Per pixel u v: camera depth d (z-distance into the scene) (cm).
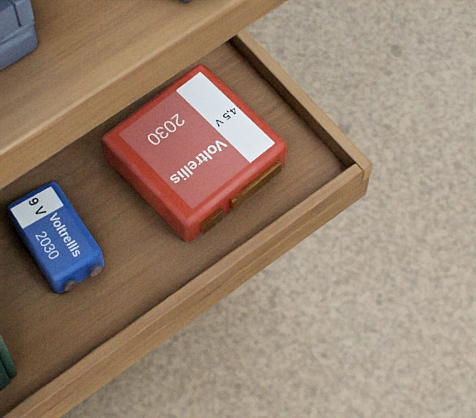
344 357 71.1
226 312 72.4
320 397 70.0
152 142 56.6
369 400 69.9
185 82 58.1
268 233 55.6
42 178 58.3
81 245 54.8
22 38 36.5
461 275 73.3
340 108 78.6
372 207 75.4
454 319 72.1
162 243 56.7
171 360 71.1
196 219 55.1
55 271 54.3
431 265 73.6
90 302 55.4
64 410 54.5
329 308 72.4
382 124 78.0
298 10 82.0
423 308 72.4
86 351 54.4
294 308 72.5
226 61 61.2
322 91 79.2
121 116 59.8
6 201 57.8
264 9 39.7
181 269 56.1
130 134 56.8
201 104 57.5
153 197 56.1
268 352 71.2
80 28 37.8
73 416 69.6
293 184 58.1
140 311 55.2
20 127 36.3
